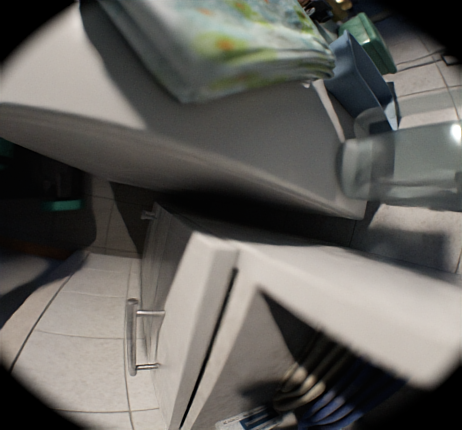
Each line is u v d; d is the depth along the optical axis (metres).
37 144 0.119
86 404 0.099
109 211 0.750
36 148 0.141
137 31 0.051
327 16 0.118
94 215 0.715
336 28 0.178
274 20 0.071
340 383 0.085
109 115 0.071
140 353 0.270
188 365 0.097
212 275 0.096
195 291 0.103
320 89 0.151
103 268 0.615
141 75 0.073
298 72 0.091
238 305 0.092
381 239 0.250
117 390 0.154
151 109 0.082
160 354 0.162
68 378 0.131
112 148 0.115
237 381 0.100
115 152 0.128
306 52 0.075
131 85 0.073
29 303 0.242
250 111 0.113
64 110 0.058
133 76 0.071
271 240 0.166
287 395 0.121
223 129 0.105
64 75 0.051
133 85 0.073
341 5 0.128
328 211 0.232
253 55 0.060
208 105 0.097
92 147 0.118
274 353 0.114
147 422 0.109
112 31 0.054
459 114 0.120
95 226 0.723
